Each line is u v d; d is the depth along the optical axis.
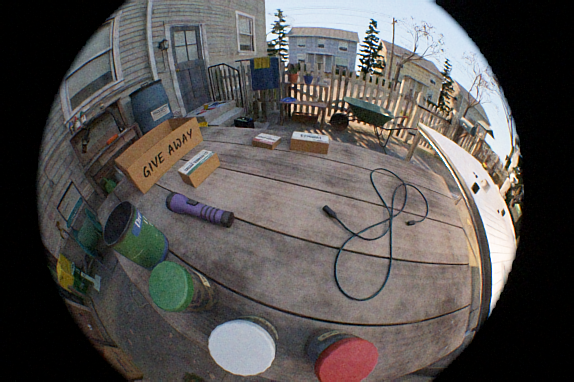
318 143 0.473
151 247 0.215
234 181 0.417
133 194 0.393
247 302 0.212
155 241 0.230
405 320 0.143
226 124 2.486
